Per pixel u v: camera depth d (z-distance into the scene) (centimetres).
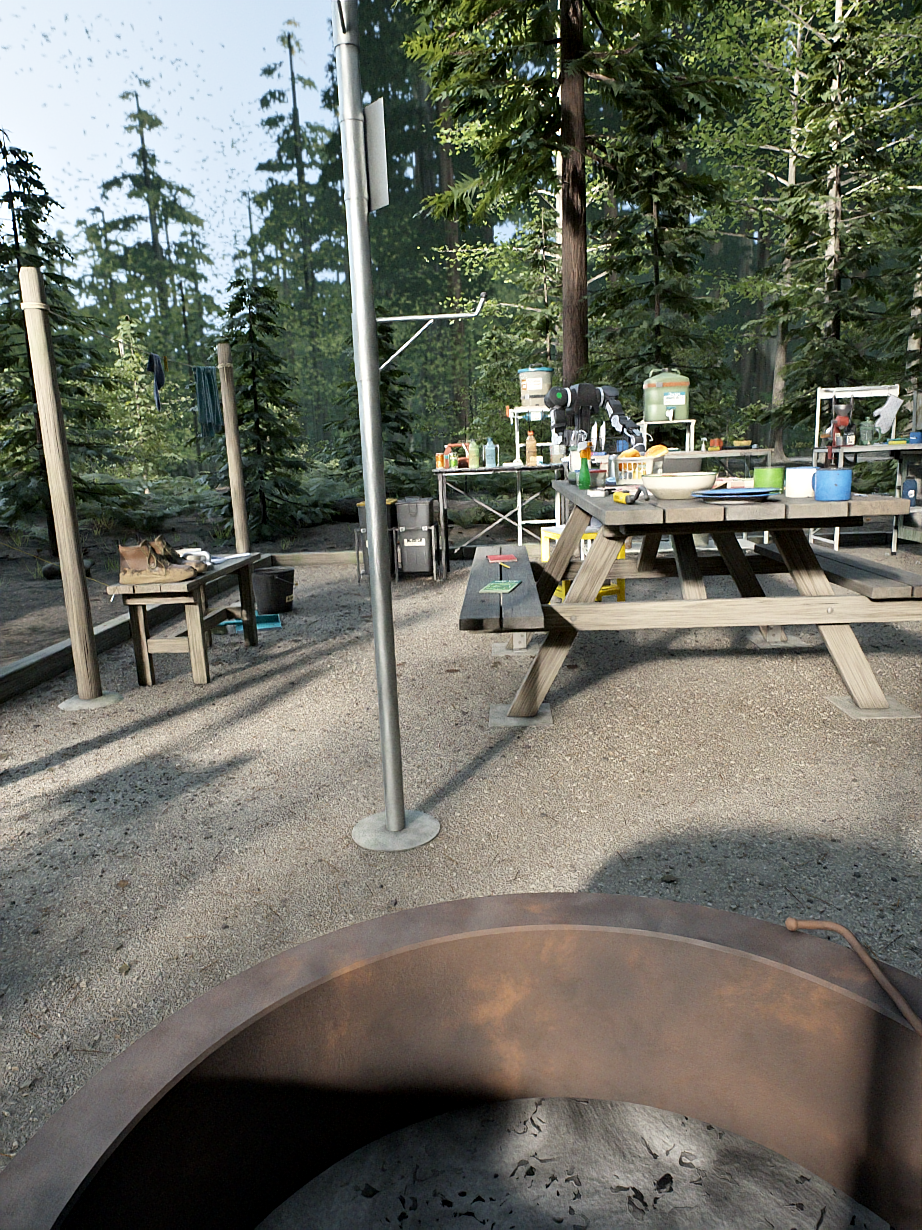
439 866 181.1
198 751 260.2
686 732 258.4
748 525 215.1
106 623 425.6
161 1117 61.7
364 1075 78.7
